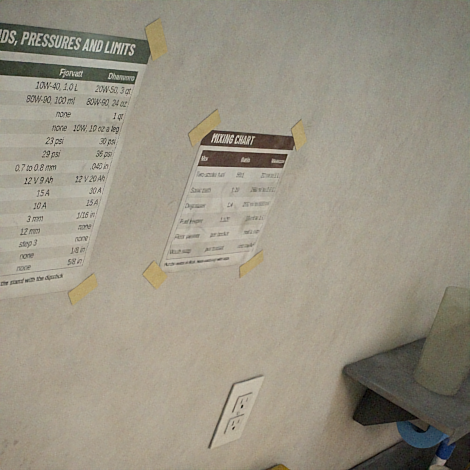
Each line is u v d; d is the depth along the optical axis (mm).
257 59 915
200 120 892
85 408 969
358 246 1296
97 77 758
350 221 1240
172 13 790
